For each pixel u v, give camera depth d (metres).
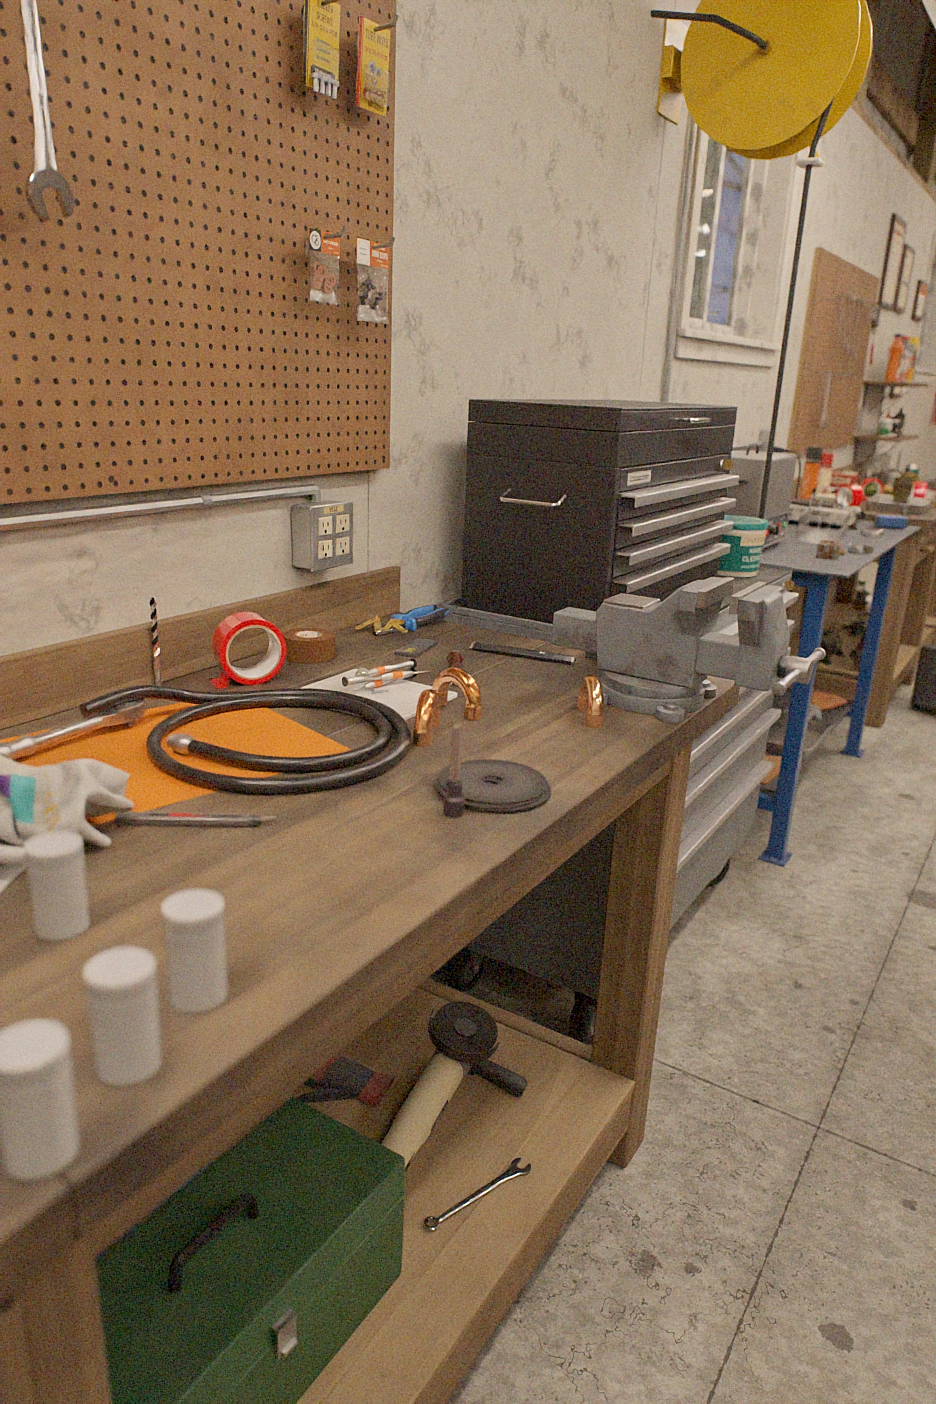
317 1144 1.273
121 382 1.253
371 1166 1.242
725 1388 1.393
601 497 1.752
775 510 2.888
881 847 3.065
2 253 1.088
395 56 1.559
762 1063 2.064
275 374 1.479
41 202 1.062
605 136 2.239
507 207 1.960
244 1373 1.037
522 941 2.059
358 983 0.771
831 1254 1.616
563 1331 1.466
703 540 2.201
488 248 1.933
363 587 1.784
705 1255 1.604
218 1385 1.001
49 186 1.068
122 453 1.276
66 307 1.167
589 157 2.197
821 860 2.964
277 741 1.219
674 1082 1.997
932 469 7.932
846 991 2.324
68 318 1.172
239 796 1.060
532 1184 1.477
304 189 1.452
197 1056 0.660
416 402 1.836
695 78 2.367
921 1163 1.815
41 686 1.252
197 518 1.440
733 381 3.341
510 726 1.306
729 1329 1.480
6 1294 0.530
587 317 2.346
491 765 1.147
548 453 1.787
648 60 2.341
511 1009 2.205
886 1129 1.895
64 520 1.230
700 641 1.356
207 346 1.358
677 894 2.237
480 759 1.164
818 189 3.717
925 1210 1.711
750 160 3.413
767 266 3.523
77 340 1.188
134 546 1.353
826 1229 1.663
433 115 1.707
